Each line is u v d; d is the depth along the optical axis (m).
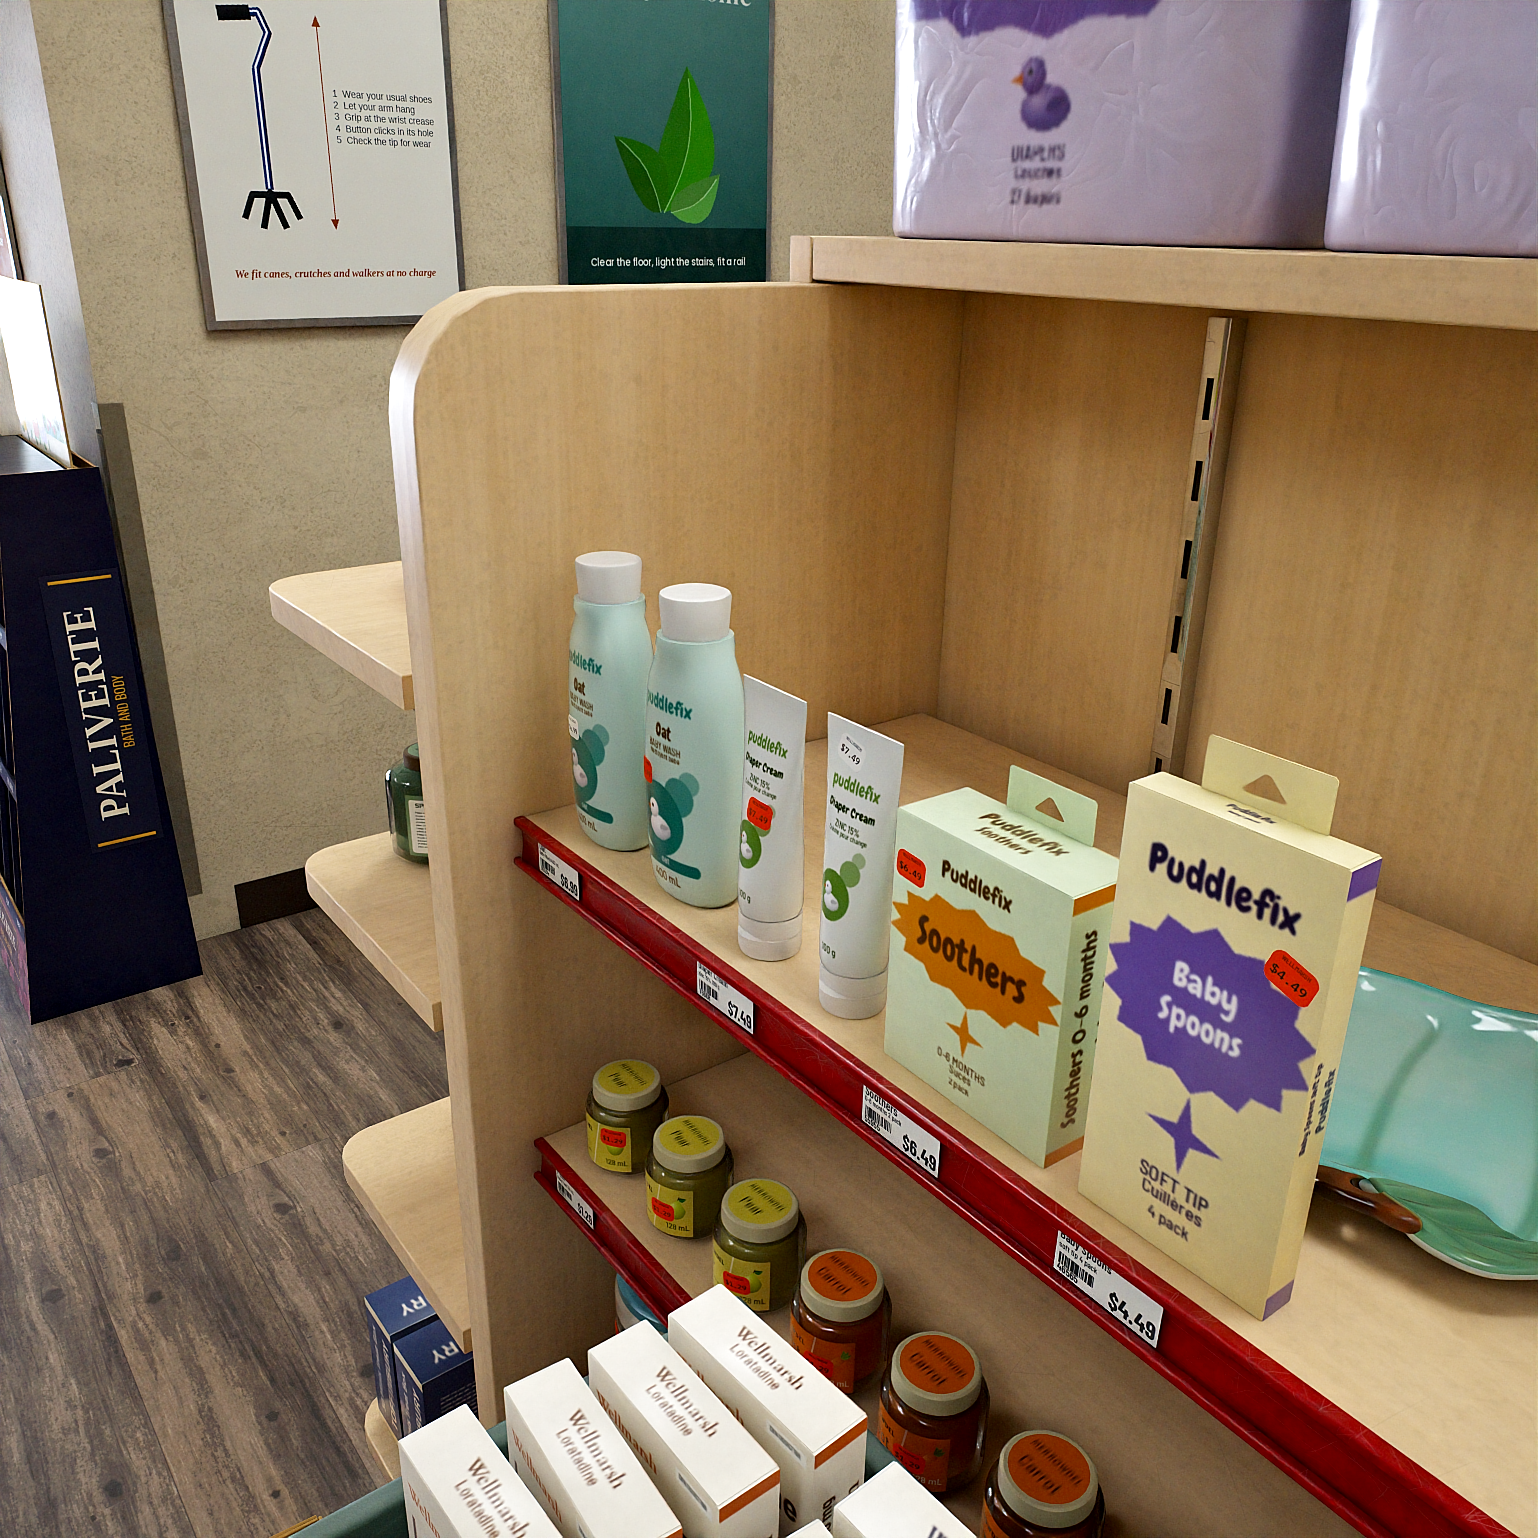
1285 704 0.843
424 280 2.540
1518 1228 0.527
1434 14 0.576
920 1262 0.876
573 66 2.585
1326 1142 0.572
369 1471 1.563
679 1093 1.041
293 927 2.746
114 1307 1.789
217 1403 1.648
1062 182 0.749
